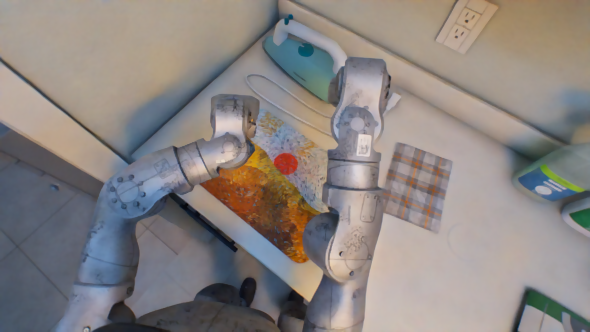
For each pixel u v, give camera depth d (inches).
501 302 22.48
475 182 26.64
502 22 21.21
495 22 21.49
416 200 25.68
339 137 11.93
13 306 52.49
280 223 24.51
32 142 34.87
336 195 11.90
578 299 22.70
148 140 27.62
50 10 15.99
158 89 25.54
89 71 19.65
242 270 56.01
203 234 52.86
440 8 23.12
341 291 12.40
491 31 22.11
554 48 20.46
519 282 23.12
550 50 20.70
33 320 51.66
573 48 19.79
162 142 27.57
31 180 62.55
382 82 11.42
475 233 24.67
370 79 11.44
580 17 18.37
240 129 15.99
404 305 22.22
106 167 24.92
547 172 23.15
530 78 22.93
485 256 23.90
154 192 14.59
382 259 23.60
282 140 27.86
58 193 61.49
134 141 26.67
